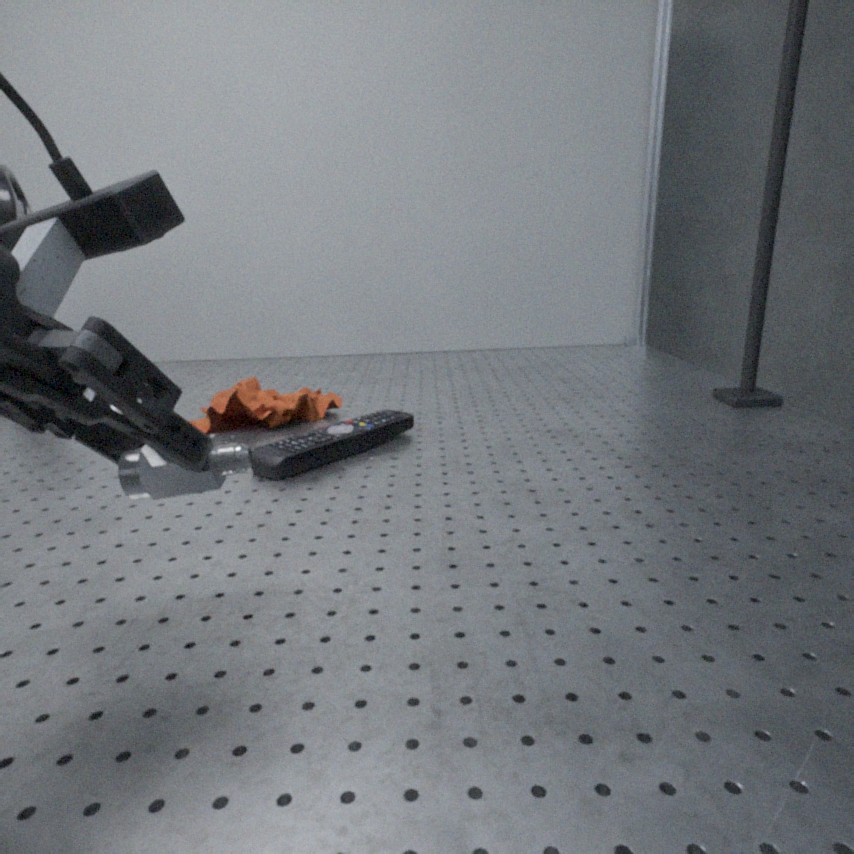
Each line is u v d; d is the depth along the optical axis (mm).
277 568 412
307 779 247
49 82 1112
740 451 601
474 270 1208
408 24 1086
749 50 1251
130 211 278
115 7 1079
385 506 505
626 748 256
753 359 757
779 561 397
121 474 349
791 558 400
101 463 643
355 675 305
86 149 1144
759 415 718
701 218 1341
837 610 344
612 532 444
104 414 295
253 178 1158
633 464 577
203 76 1109
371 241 1191
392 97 1119
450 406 817
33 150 1145
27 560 440
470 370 1051
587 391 868
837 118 1293
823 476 532
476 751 257
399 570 403
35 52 1099
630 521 460
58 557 442
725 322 1410
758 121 1289
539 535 444
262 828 227
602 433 674
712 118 1284
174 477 349
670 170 1311
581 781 241
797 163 1315
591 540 433
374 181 1160
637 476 550
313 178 1158
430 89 1115
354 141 1140
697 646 317
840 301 1404
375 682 300
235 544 449
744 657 308
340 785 244
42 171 1155
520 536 443
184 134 1136
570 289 1219
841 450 593
